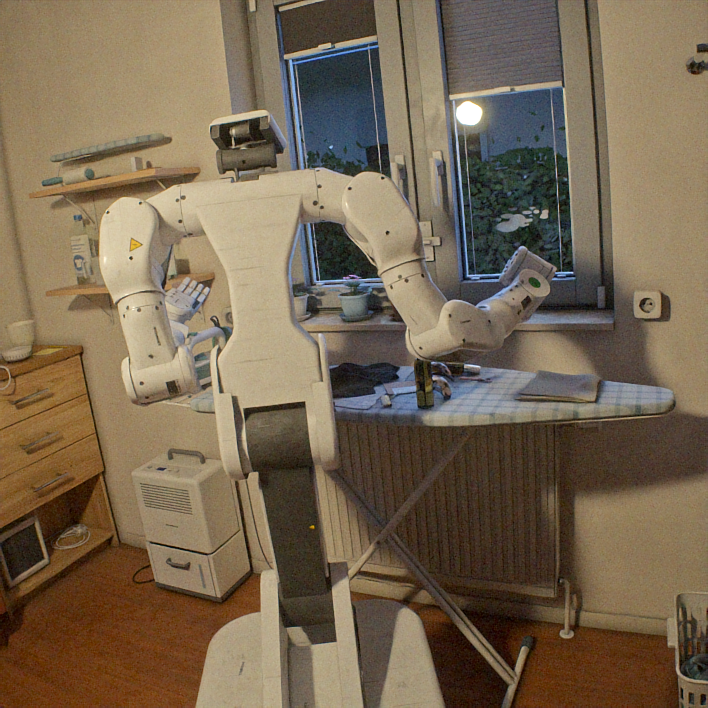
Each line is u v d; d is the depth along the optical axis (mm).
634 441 1724
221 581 2238
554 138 1760
